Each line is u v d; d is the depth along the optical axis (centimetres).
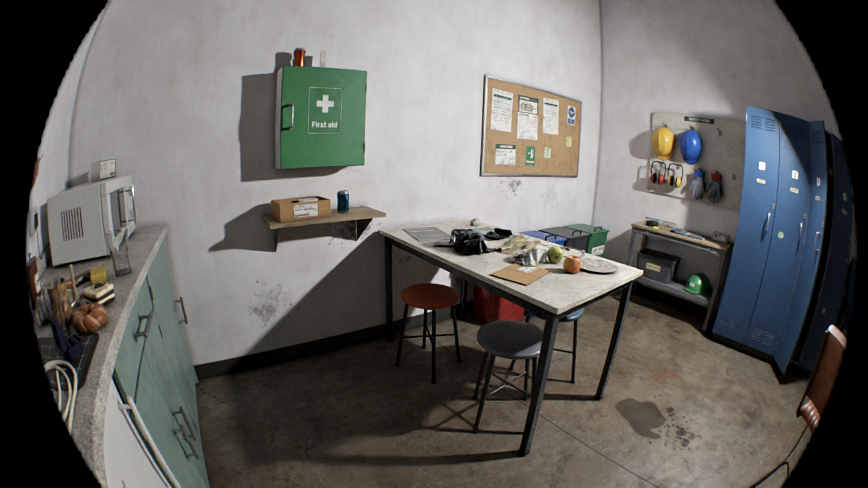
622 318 155.8
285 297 187.2
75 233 74.7
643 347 220.1
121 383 46.9
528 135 265.2
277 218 158.3
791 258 158.4
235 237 163.4
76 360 34.3
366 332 224.1
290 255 183.8
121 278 72.4
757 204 179.3
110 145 110.6
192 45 123.1
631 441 136.6
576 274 143.4
